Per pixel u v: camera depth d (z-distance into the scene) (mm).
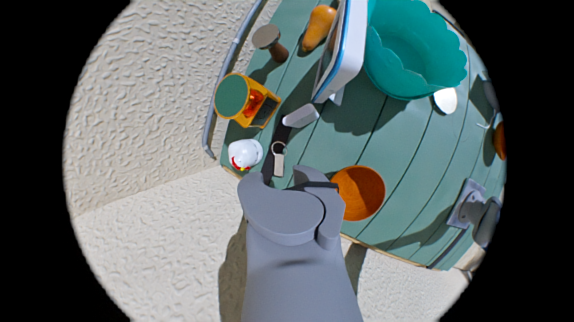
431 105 166
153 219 167
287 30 238
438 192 187
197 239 189
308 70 250
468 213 117
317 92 179
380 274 224
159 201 208
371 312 124
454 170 160
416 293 144
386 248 260
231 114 205
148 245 123
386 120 217
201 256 164
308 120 239
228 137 361
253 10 195
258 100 225
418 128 191
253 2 188
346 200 266
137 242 112
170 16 87
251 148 282
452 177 165
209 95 278
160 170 235
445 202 179
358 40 73
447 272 183
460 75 61
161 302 64
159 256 121
